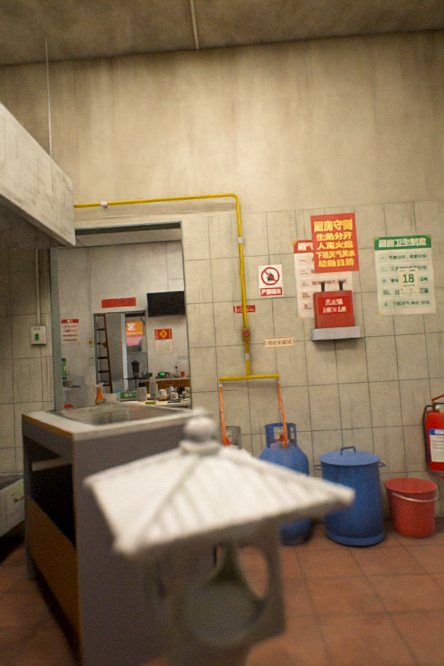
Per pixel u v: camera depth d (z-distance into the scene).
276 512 0.849
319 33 2.883
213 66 2.950
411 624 1.686
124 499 0.931
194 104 2.939
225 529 0.803
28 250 2.920
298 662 1.515
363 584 1.997
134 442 1.608
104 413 2.059
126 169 2.929
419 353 2.791
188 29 2.779
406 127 2.879
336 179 2.875
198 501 0.855
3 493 2.383
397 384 2.784
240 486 0.915
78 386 7.016
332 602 1.868
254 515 0.838
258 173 2.896
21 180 2.135
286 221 2.871
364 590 1.946
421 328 2.799
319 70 2.922
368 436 2.772
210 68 2.950
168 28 2.760
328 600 1.885
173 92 2.949
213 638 0.897
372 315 2.815
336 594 1.928
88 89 2.971
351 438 2.775
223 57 2.951
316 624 1.722
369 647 1.570
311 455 2.777
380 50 2.916
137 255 7.533
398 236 2.839
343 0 2.625
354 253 2.840
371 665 1.479
